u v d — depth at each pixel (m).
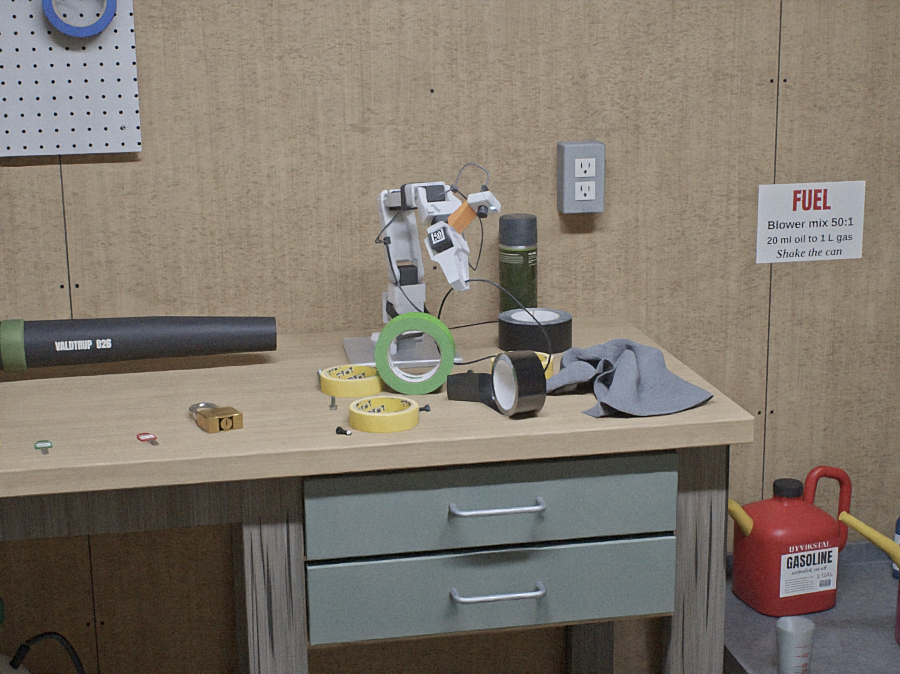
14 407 2.169
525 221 2.506
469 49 2.523
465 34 2.516
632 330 2.563
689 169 2.642
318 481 2.000
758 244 2.694
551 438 2.023
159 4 2.417
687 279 2.690
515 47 2.537
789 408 2.785
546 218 2.616
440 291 2.613
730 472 2.794
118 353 2.300
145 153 2.468
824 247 2.718
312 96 2.495
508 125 2.566
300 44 2.472
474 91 2.542
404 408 2.093
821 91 2.652
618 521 2.092
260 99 2.481
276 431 2.039
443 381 2.194
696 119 2.623
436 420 2.078
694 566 2.152
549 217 2.617
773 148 2.661
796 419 2.793
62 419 2.108
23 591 2.604
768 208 2.681
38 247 2.472
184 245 2.514
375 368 2.253
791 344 2.756
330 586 2.038
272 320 2.349
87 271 2.496
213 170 2.494
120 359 2.313
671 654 2.179
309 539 2.016
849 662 2.445
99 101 2.410
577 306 2.664
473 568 2.069
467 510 2.048
